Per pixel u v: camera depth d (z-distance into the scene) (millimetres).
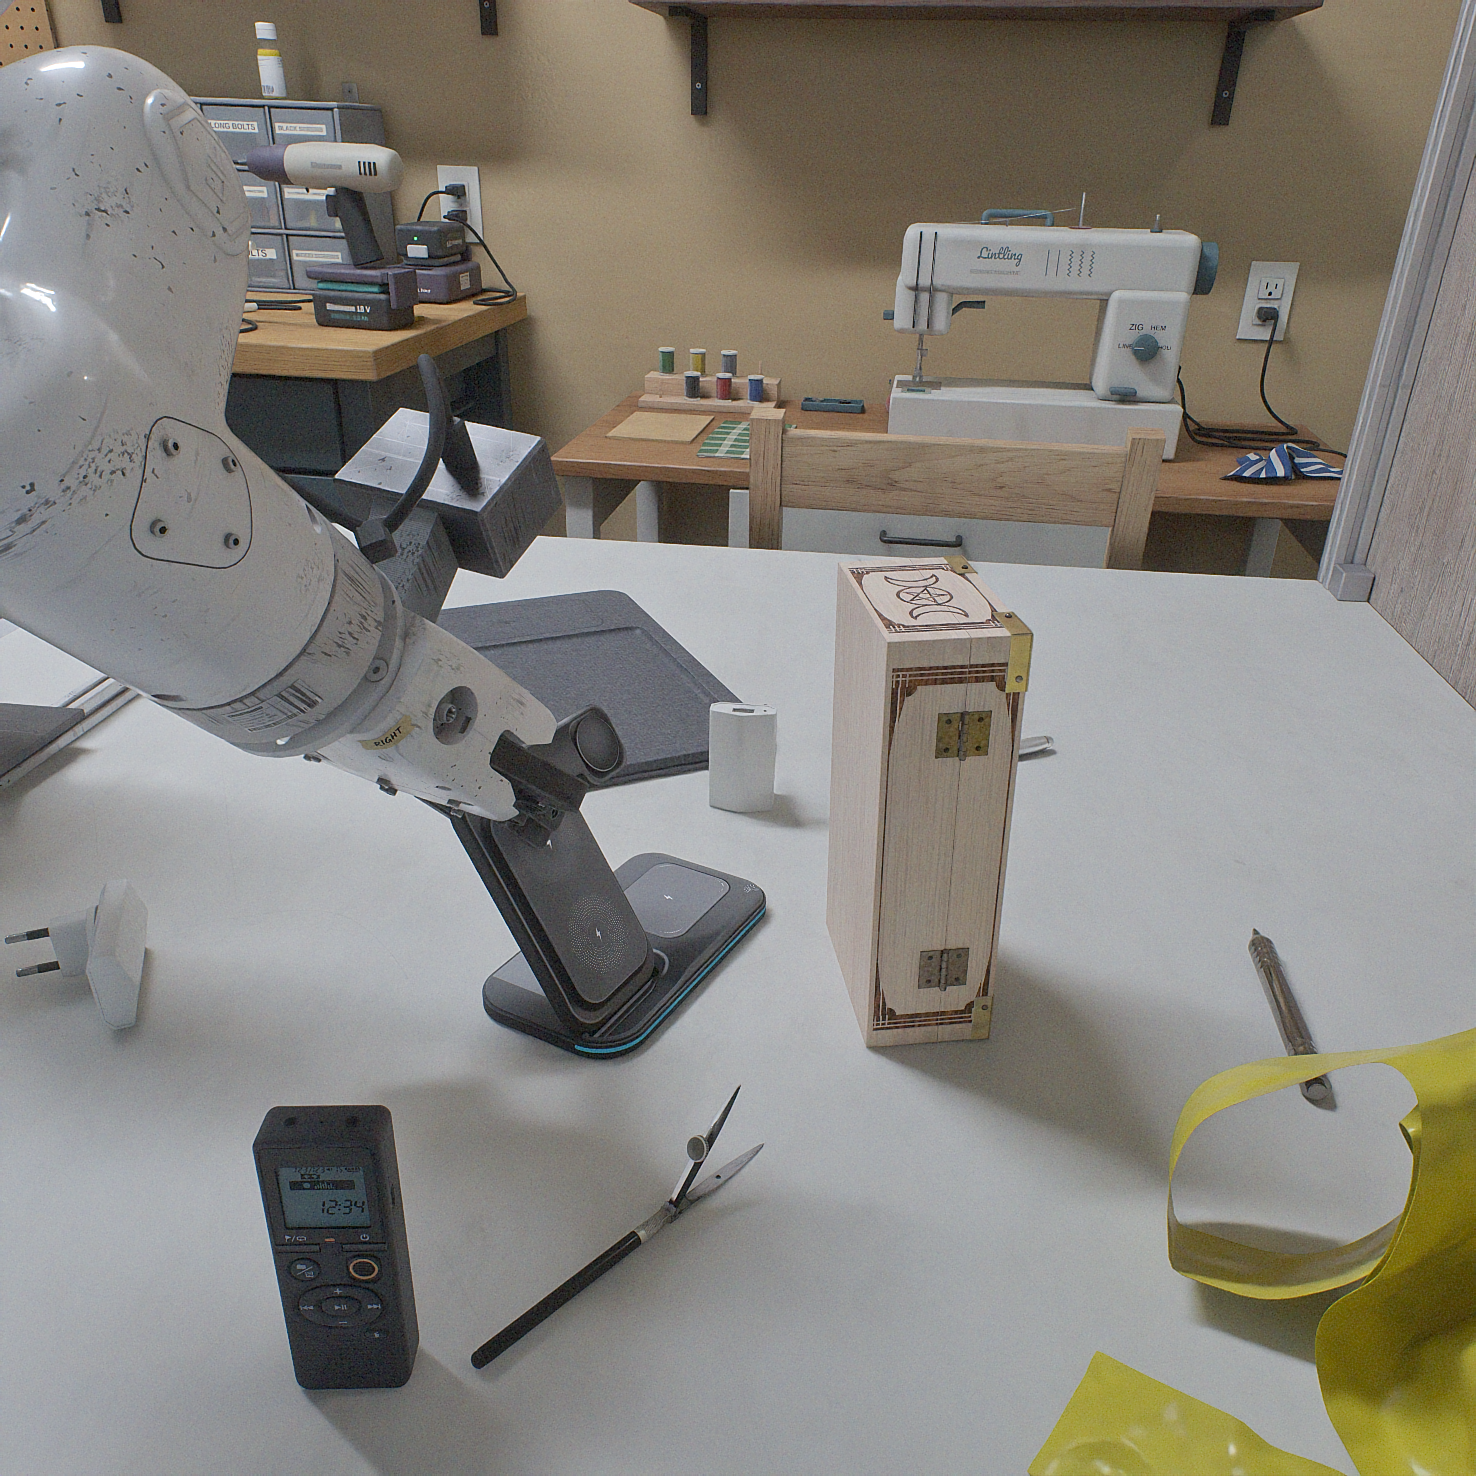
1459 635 959
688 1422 401
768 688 930
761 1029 576
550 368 2149
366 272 1631
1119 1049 570
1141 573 1199
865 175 1945
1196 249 1650
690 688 908
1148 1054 567
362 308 1649
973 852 525
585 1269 445
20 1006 580
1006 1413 407
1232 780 813
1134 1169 504
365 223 1631
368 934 636
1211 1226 479
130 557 299
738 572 1174
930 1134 518
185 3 1987
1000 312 2002
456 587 1116
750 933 644
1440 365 1030
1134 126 1863
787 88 1909
